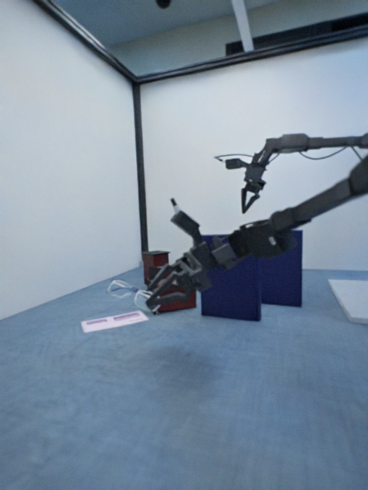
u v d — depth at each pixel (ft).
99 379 1.533
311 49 3.835
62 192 3.210
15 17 2.642
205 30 5.480
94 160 3.743
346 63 3.724
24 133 2.740
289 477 0.930
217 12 5.242
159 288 1.599
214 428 1.154
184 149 4.586
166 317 2.424
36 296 2.882
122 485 0.924
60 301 3.009
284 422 1.173
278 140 2.697
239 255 1.795
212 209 4.555
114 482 0.935
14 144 2.640
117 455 1.041
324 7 4.833
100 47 3.726
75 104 3.401
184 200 4.692
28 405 1.340
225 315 2.342
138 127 4.697
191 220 1.655
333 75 3.788
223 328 2.149
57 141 3.136
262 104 4.120
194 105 4.446
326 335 1.966
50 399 1.378
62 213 3.212
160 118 4.655
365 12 4.649
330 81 3.808
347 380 1.443
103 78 3.918
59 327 2.289
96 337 2.072
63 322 2.396
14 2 2.631
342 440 1.071
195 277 1.516
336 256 4.045
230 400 1.322
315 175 4.006
